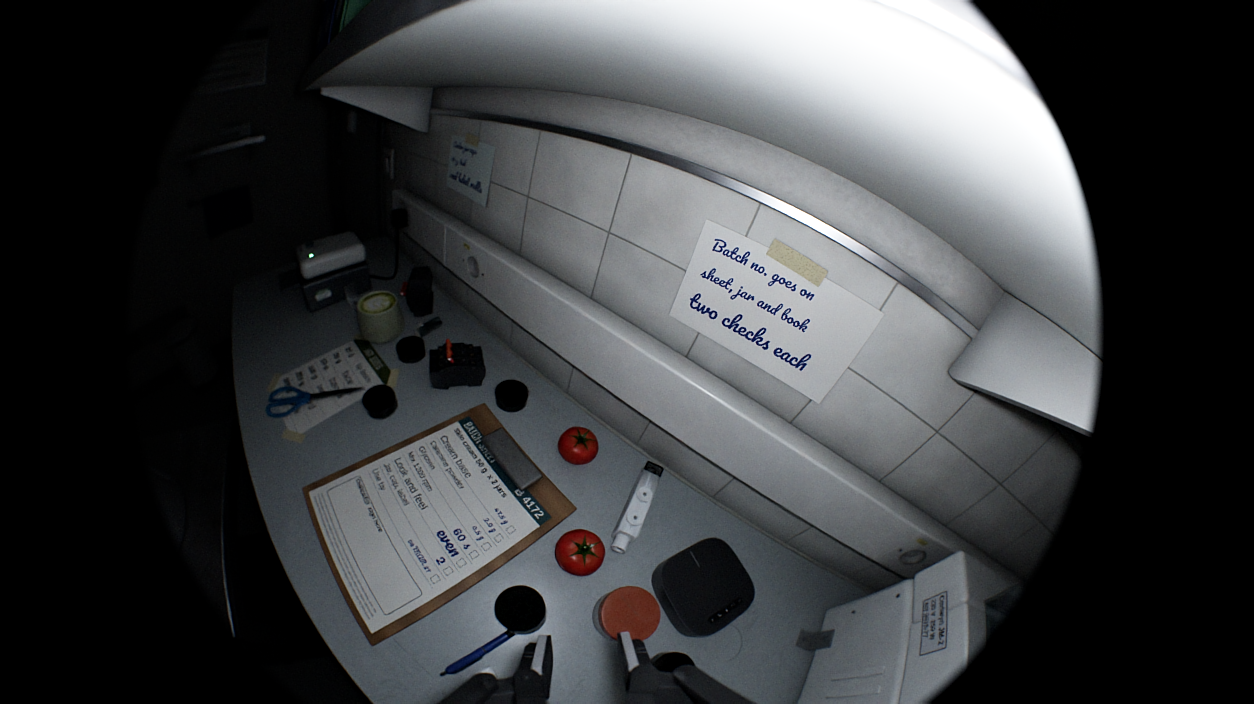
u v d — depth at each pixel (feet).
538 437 1.500
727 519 1.352
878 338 0.772
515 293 1.486
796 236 0.828
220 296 3.000
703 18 0.176
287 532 0.677
